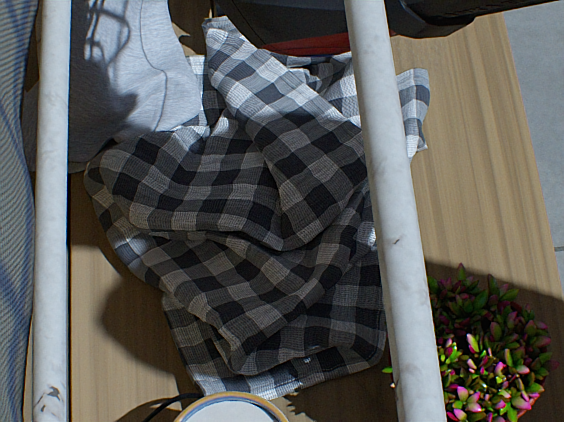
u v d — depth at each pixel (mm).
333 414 920
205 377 928
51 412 291
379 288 961
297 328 930
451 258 976
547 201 1922
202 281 950
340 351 935
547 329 939
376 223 240
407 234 235
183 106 1036
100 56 984
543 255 970
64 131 333
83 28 952
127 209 972
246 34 654
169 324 962
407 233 235
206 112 1057
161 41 1075
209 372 933
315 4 615
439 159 1021
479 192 1003
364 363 928
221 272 961
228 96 1028
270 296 939
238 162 1000
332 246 946
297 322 935
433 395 219
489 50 1072
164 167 995
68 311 987
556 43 2070
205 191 984
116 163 984
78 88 975
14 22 539
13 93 533
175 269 964
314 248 961
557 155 1961
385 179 241
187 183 995
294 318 922
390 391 926
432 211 998
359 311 953
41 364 297
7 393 461
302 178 962
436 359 225
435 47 1078
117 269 996
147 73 1044
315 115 1003
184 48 1100
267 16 628
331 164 968
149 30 1072
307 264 958
